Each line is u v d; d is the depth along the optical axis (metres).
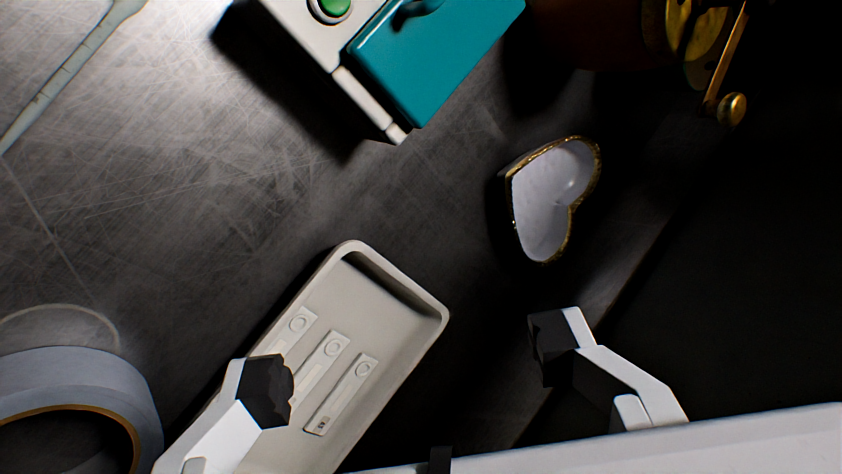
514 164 0.429
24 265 0.256
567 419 0.450
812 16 0.563
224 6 0.274
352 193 0.360
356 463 0.450
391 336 0.421
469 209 0.435
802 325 0.390
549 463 0.098
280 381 0.148
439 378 0.481
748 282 0.432
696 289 0.454
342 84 0.277
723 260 0.456
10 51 0.228
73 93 0.246
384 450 0.467
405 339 0.428
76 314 0.277
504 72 0.411
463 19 0.297
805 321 0.391
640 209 0.523
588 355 0.127
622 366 0.122
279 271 0.345
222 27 0.277
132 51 0.255
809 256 0.417
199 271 0.311
